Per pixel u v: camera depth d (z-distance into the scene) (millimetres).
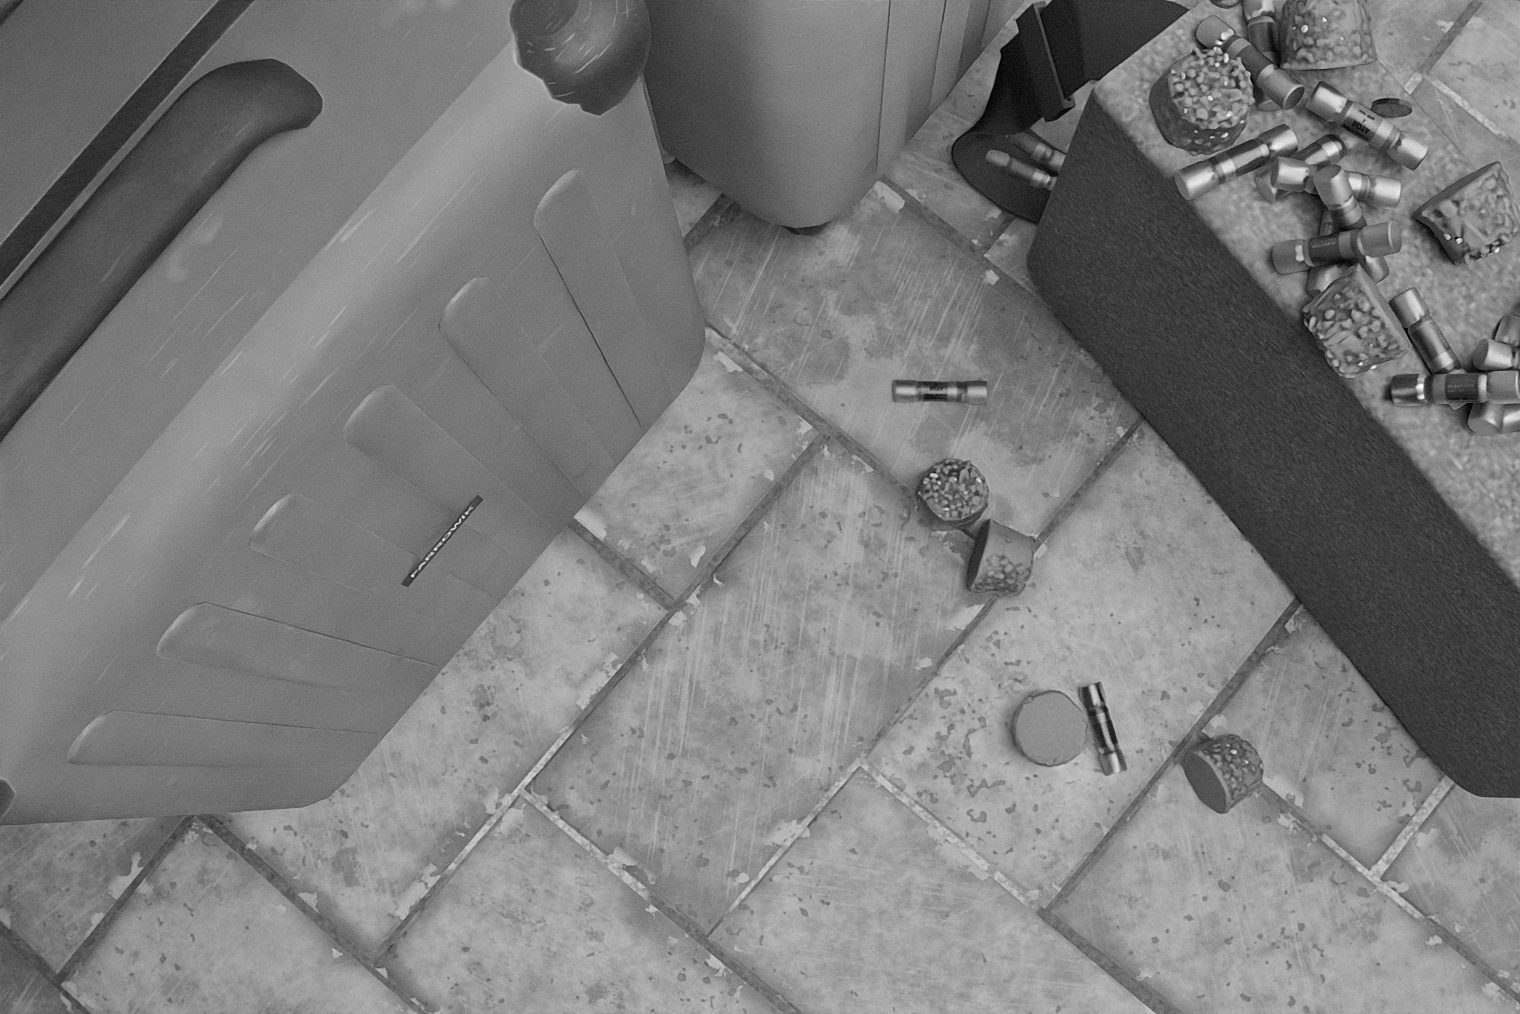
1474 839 1059
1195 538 1089
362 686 876
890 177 1125
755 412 1107
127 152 586
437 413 690
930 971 1060
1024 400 1103
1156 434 1098
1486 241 745
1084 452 1097
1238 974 1053
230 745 752
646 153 702
